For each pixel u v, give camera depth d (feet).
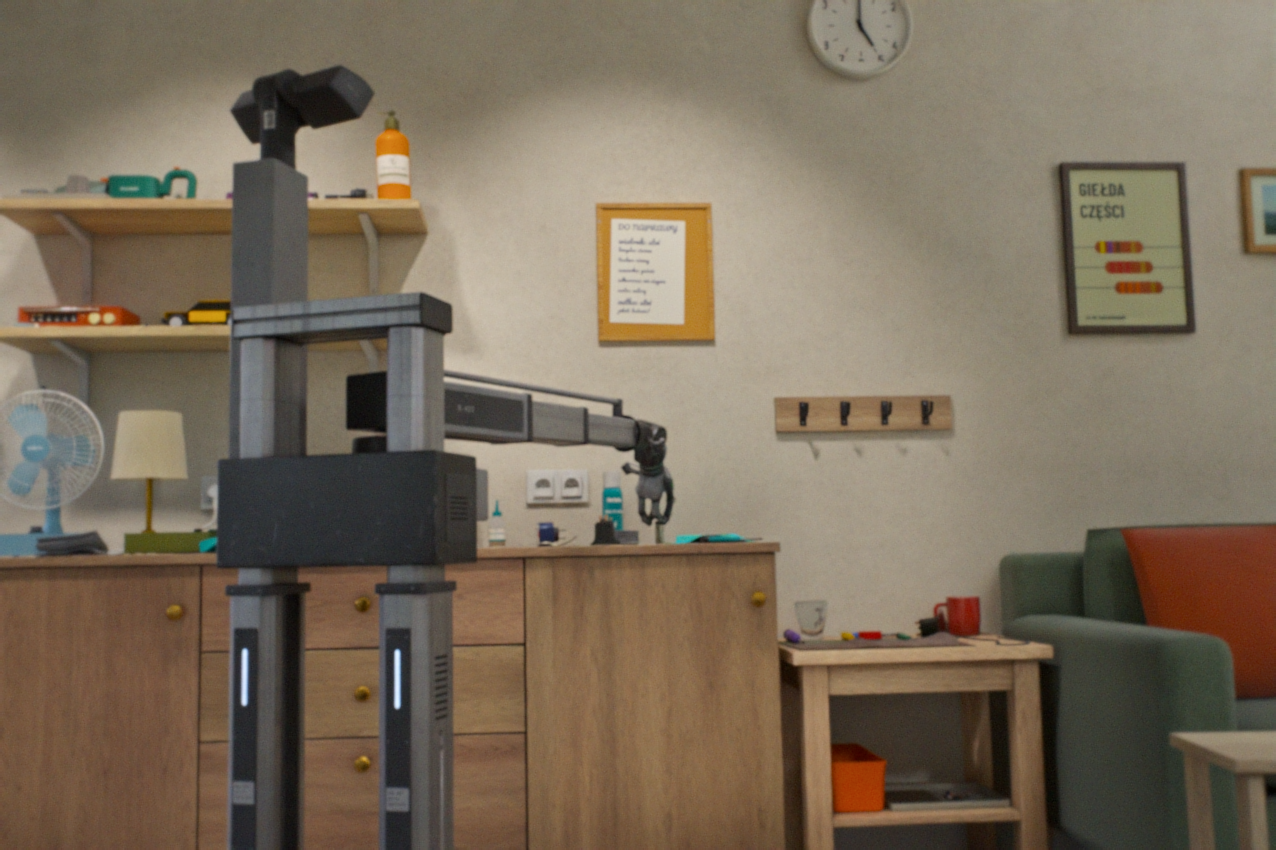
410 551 5.995
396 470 6.056
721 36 10.797
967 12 10.984
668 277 10.516
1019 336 10.714
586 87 10.663
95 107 10.340
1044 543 10.543
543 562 8.792
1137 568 9.289
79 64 10.368
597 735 8.696
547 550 8.770
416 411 6.091
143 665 8.524
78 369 10.111
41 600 8.519
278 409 6.394
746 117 10.738
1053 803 9.179
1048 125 10.930
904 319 10.655
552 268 10.480
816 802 8.838
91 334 9.341
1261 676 8.925
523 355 10.386
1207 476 10.707
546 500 10.244
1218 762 5.982
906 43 10.799
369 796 8.543
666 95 10.707
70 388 10.091
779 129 10.749
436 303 6.253
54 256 10.191
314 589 8.659
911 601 10.410
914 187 10.783
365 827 8.520
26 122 10.286
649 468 9.407
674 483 10.367
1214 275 10.899
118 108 10.353
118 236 10.245
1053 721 9.161
